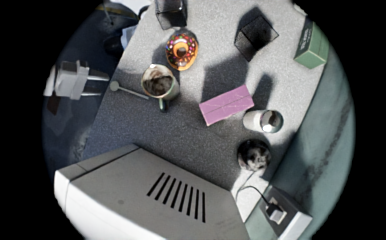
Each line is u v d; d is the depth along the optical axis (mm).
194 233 202
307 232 226
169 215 216
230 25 402
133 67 422
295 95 410
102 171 234
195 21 405
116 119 435
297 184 325
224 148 430
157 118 430
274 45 401
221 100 292
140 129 435
